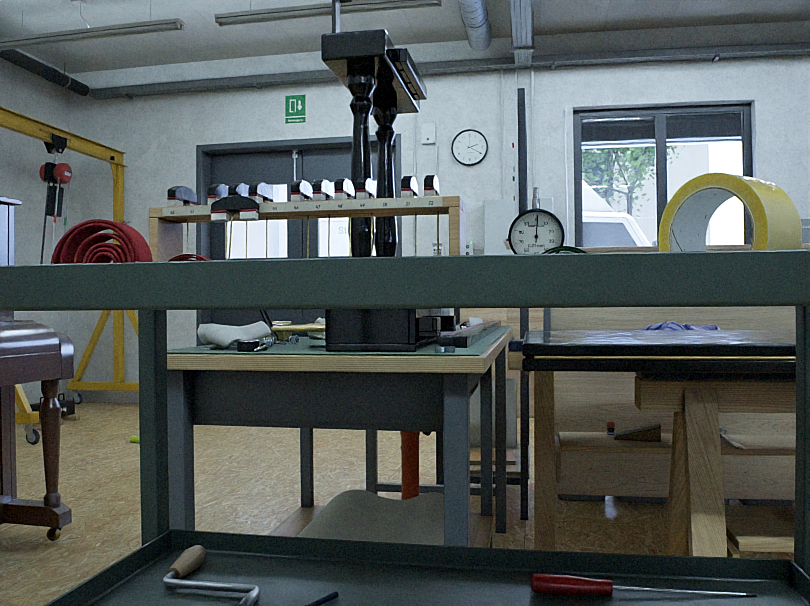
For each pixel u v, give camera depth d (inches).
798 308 29.45
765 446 80.22
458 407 45.17
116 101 250.69
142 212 248.53
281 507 118.39
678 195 23.51
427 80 230.04
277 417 49.05
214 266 16.24
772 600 27.91
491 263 15.08
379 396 47.73
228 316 249.72
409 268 15.40
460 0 180.10
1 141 220.65
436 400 47.02
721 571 30.29
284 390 48.96
